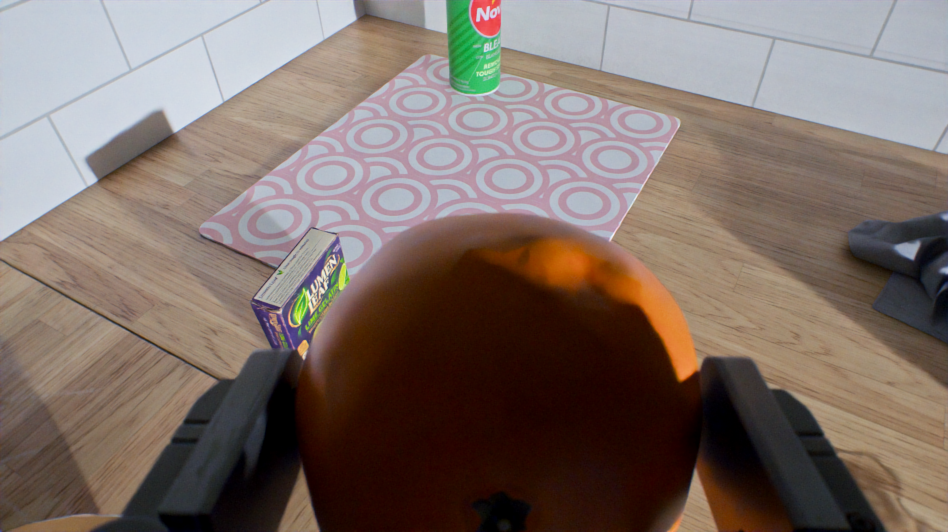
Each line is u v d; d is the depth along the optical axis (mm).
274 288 475
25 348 529
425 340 85
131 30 669
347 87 833
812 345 523
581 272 92
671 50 792
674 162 707
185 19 720
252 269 593
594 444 86
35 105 610
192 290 574
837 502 83
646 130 748
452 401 85
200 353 523
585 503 88
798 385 495
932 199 656
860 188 670
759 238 616
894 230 589
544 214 640
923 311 546
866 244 579
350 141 738
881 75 694
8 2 561
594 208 646
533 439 84
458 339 85
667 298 99
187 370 511
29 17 579
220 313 554
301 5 870
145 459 456
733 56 759
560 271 90
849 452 454
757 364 510
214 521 78
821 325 538
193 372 510
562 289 88
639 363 88
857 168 695
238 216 643
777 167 698
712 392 104
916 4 639
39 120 618
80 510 429
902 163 701
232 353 523
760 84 764
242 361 517
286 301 467
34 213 644
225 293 571
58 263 601
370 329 89
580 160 706
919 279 568
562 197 660
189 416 98
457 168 698
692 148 726
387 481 87
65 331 542
